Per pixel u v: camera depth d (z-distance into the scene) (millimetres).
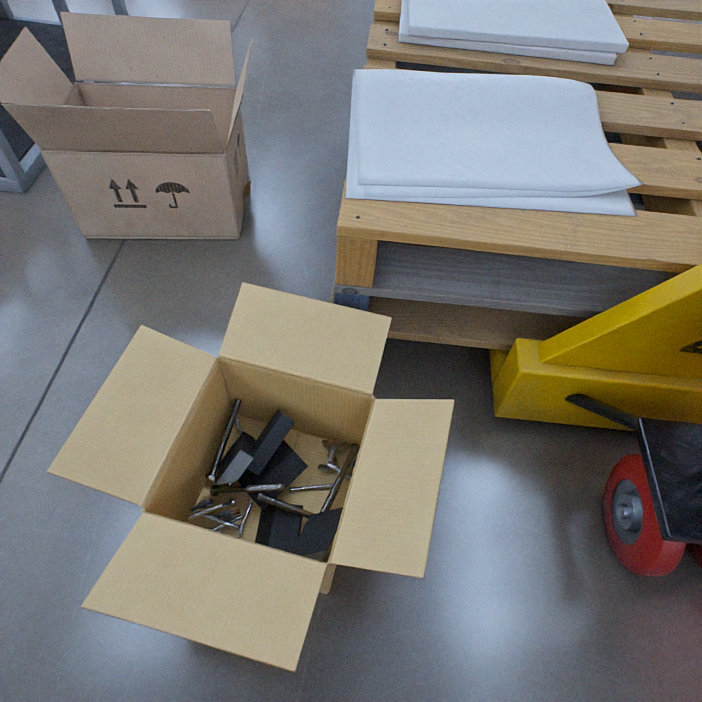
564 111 912
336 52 1804
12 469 884
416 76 916
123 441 703
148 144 1009
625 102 999
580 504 915
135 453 701
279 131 1507
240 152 1238
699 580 854
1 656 732
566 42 1058
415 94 901
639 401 885
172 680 727
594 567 854
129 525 843
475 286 861
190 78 1178
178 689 722
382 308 983
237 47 1779
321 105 1602
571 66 1069
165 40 1136
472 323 976
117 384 737
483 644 778
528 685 752
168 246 1211
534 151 873
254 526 850
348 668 749
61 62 1571
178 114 927
